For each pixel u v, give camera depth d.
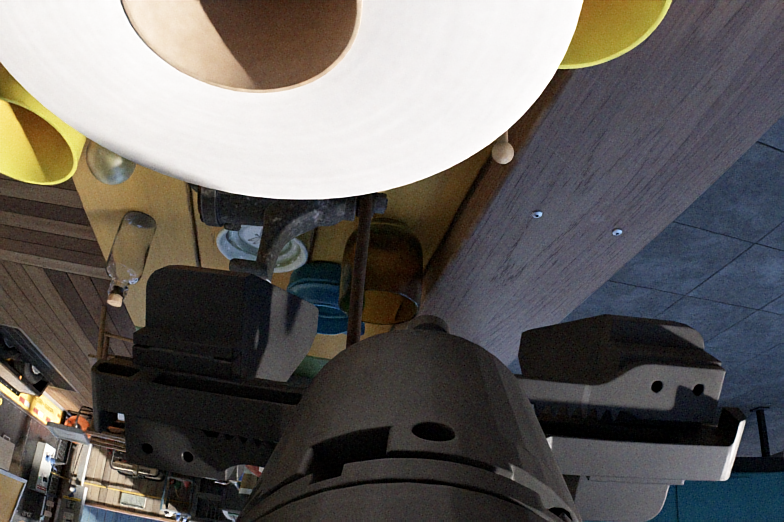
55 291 3.158
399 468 0.066
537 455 0.083
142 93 0.120
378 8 0.098
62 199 2.295
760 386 3.701
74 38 0.106
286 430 0.102
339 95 0.118
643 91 0.331
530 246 0.497
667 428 0.140
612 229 0.463
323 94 0.118
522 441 0.083
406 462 0.067
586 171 0.403
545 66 0.107
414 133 0.127
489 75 0.110
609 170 0.399
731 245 2.202
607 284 2.575
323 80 0.115
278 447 0.094
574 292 0.563
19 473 4.999
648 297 2.652
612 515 0.156
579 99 0.344
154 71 0.114
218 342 0.150
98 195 0.565
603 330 0.153
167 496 6.404
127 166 0.466
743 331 2.913
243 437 0.147
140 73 0.115
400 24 0.101
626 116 0.351
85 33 0.105
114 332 3.650
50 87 0.119
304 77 0.115
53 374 4.832
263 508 0.068
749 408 4.172
